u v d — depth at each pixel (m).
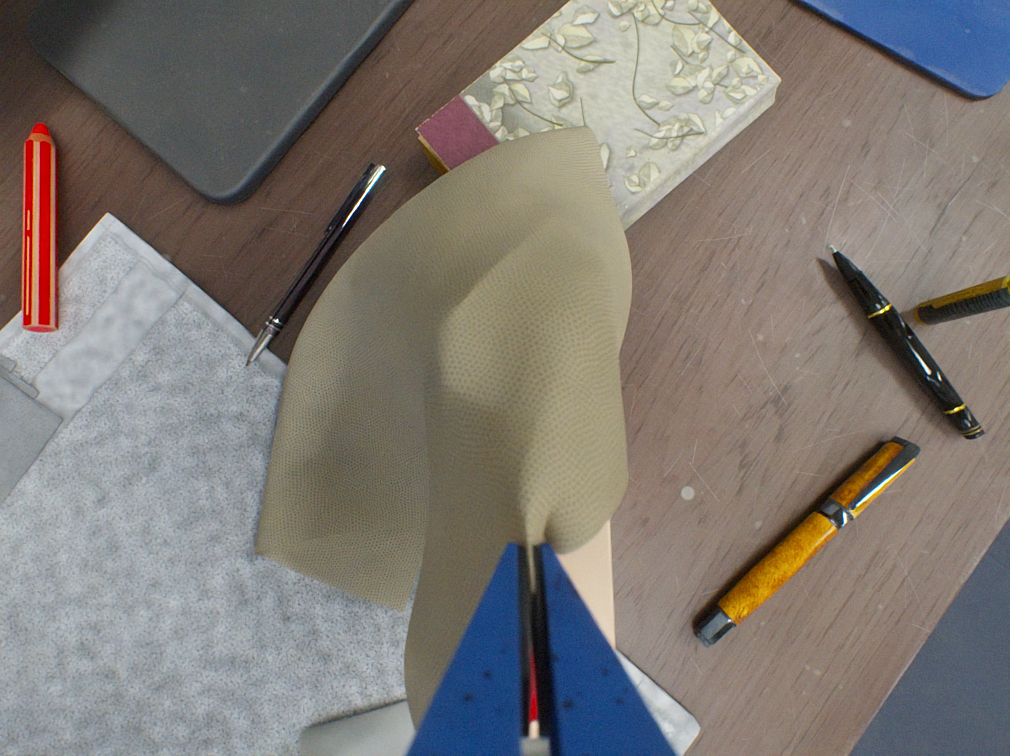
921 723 0.897
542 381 0.120
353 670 0.249
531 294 0.137
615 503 0.124
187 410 0.268
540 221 0.176
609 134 0.258
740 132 0.276
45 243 0.272
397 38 0.292
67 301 0.278
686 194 0.274
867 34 0.275
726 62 0.260
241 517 0.261
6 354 0.276
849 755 0.896
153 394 0.270
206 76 0.279
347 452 0.255
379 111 0.287
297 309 0.276
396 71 0.290
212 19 0.283
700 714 0.244
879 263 0.265
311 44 0.279
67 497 0.266
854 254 0.266
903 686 0.905
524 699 0.075
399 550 0.254
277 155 0.278
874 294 0.252
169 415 0.268
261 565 0.257
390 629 0.251
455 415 0.129
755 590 0.237
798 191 0.271
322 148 0.286
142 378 0.271
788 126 0.275
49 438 0.268
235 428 0.266
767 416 0.258
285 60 0.278
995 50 0.271
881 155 0.271
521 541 0.104
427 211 0.205
